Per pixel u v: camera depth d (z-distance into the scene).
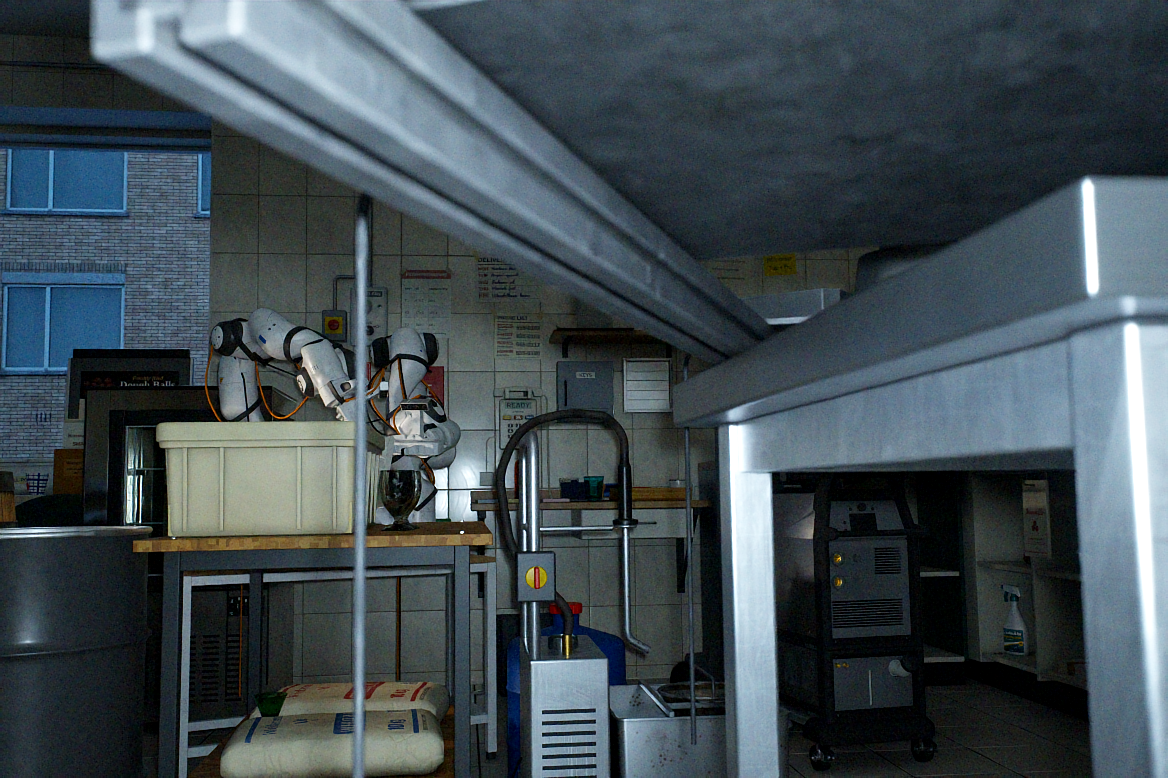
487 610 3.368
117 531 2.268
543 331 4.814
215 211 4.704
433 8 0.322
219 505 2.195
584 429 4.797
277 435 2.201
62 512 4.426
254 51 0.252
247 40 0.246
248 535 2.207
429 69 0.331
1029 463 1.014
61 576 2.177
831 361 0.598
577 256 0.473
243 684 3.805
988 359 0.515
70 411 4.685
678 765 2.256
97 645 2.210
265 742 2.244
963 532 4.583
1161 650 0.383
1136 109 0.418
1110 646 0.404
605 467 4.790
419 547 2.196
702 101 0.401
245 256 4.701
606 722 2.248
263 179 4.739
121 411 3.836
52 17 4.512
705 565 4.689
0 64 4.639
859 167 0.486
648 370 4.818
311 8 0.283
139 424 3.839
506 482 4.737
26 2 4.376
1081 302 0.366
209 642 3.930
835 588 3.192
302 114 0.308
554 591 2.216
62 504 4.434
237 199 4.719
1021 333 0.437
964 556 4.576
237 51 0.252
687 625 4.768
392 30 0.309
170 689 2.118
